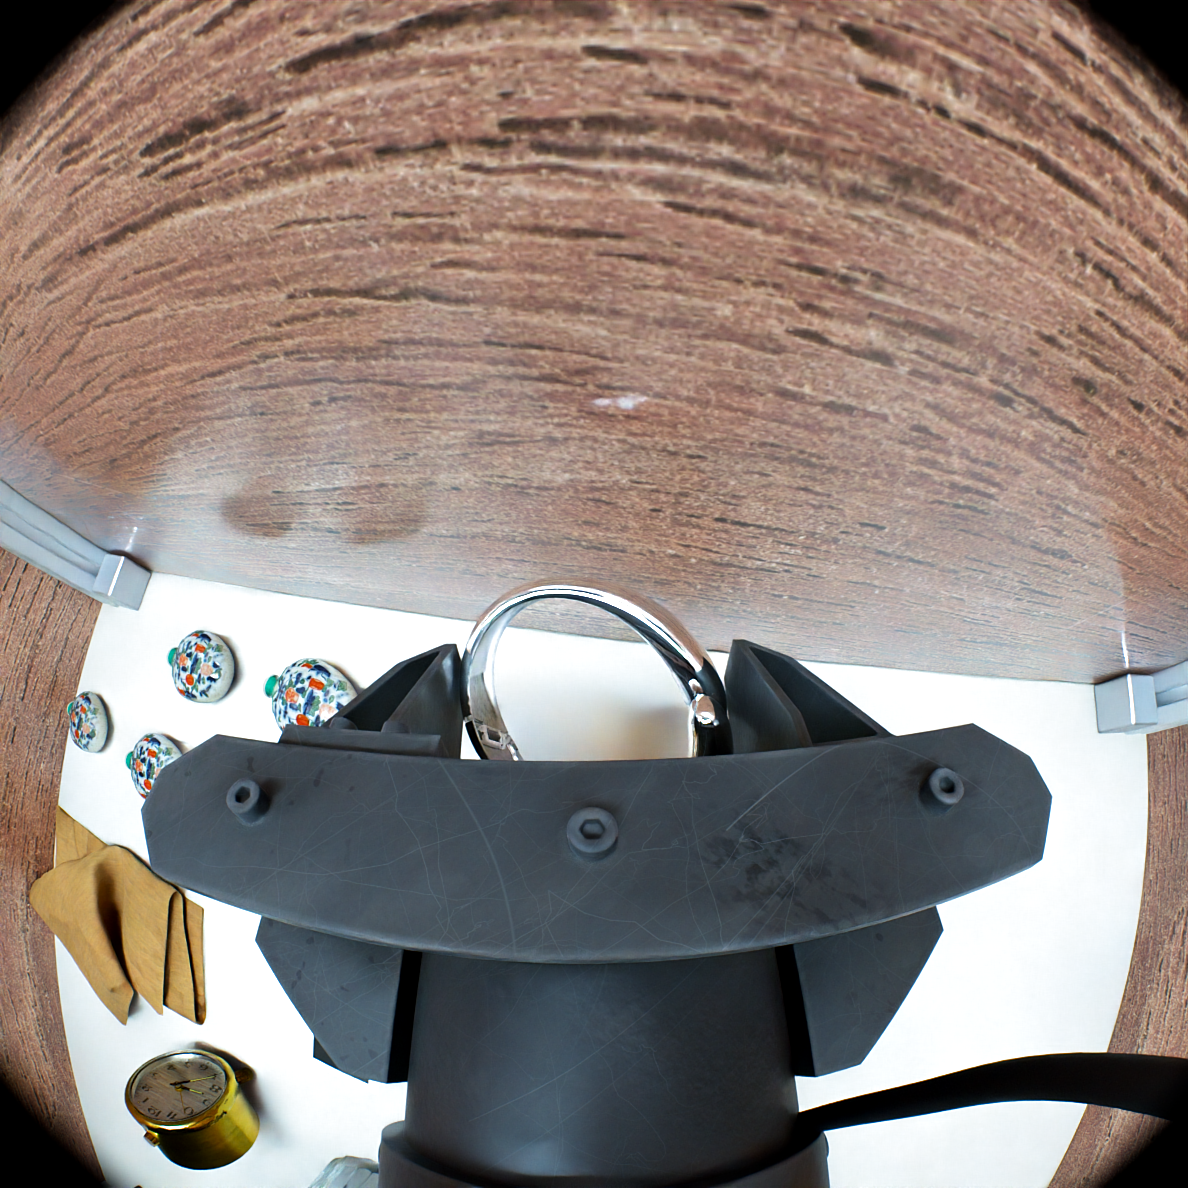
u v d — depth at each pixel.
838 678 0.241
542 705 0.244
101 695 0.252
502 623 0.127
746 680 0.105
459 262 0.065
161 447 0.120
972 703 0.229
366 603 0.265
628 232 0.058
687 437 0.101
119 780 0.227
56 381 0.079
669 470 0.114
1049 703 0.222
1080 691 0.222
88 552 0.243
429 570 0.199
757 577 0.161
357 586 0.236
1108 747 0.204
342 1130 0.142
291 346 0.082
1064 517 0.091
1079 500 0.084
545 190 0.052
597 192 0.052
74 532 0.226
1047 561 0.112
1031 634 0.166
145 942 0.164
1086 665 0.192
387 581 0.221
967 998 0.161
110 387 0.087
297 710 0.222
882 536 0.123
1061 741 0.212
